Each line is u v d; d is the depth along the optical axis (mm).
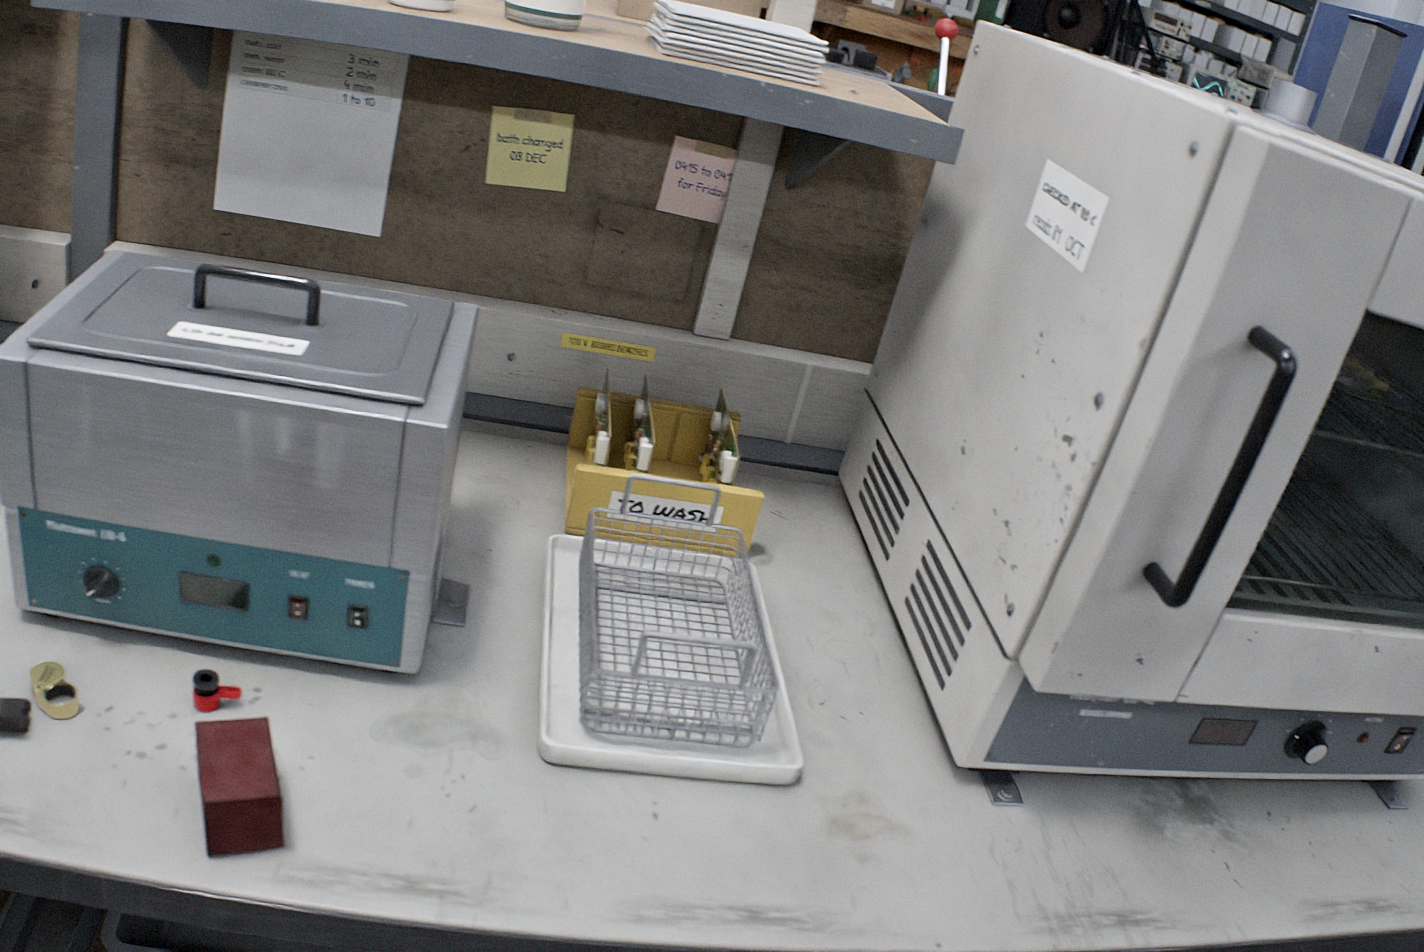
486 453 1180
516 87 1161
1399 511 1033
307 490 734
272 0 820
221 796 616
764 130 1202
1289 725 889
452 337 854
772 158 1219
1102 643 752
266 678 791
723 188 1241
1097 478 737
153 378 685
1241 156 609
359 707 791
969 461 932
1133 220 720
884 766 873
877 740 901
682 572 1055
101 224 1149
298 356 748
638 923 677
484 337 1258
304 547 755
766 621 983
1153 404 676
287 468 724
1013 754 856
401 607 787
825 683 956
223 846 630
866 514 1164
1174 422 670
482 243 1242
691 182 1233
